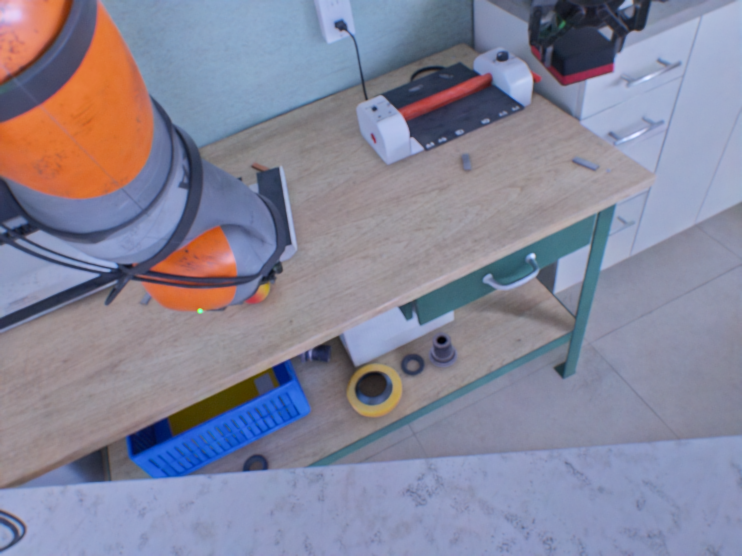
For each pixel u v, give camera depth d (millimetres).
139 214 422
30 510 750
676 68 1205
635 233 1612
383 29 1345
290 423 1356
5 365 967
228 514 698
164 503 723
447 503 660
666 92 1245
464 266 933
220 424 1226
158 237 461
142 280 553
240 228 610
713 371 1499
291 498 698
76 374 925
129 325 978
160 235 461
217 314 958
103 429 843
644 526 607
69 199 347
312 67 1333
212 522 695
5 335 1017
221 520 695
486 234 972
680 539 593
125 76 305
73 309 1031
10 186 370
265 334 910
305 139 1271
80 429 850
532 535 621
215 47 1207
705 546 585
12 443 855
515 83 1146
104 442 842
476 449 1472
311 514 680
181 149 463
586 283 1239
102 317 1003
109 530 712
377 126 1101
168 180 434
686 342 1570
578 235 1069
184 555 674
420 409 1320
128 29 1113
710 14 1138
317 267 991
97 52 275
